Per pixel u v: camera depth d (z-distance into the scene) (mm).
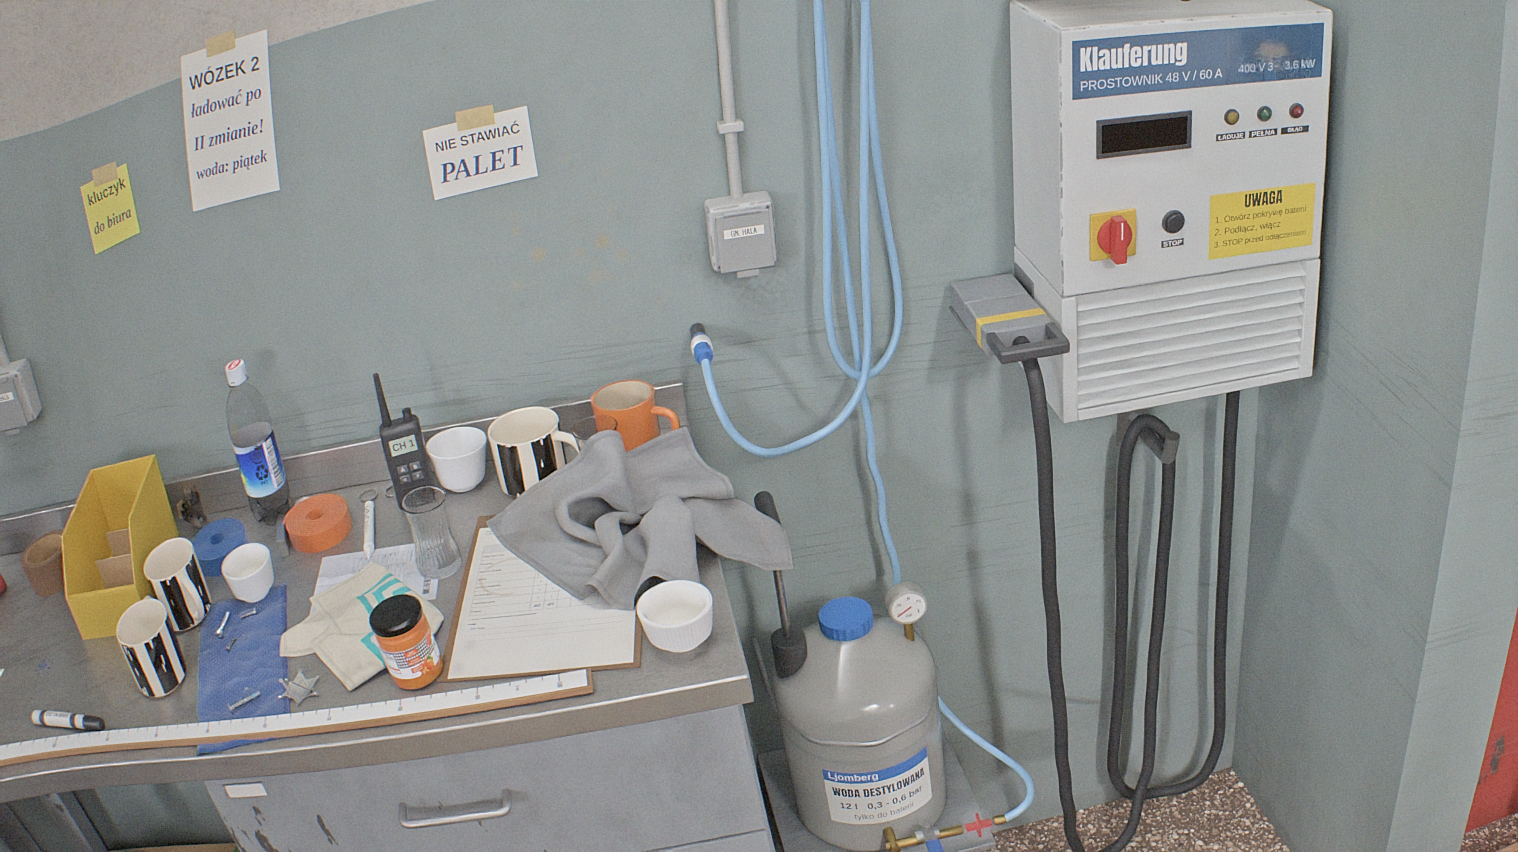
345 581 1367
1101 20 1525
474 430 1580
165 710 1109
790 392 1777
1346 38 1644
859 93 1636
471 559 1422
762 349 1735
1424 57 1492
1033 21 1564
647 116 1546
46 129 1163
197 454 1457
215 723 1098
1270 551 2120
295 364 1481
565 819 1294
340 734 1137
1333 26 1667
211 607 1288
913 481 1907
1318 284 1832
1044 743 2222
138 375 1370
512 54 1445
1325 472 1903
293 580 1362
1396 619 1773
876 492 1893
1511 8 1333
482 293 1554
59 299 1260
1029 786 1869
